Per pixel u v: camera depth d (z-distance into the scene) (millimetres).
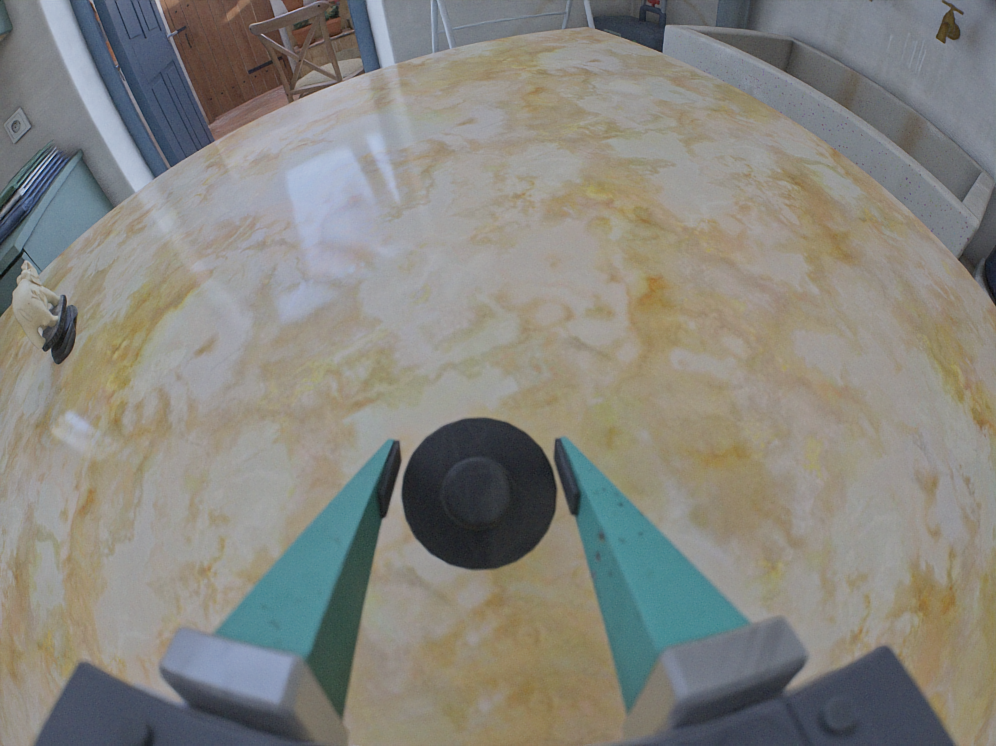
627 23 1069
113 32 606
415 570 182
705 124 383
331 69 1667
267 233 329
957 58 311
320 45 2521
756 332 235
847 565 154
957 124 418
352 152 389
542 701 145
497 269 276
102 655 142
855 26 523
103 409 245
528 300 260
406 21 949
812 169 339
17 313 220
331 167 377
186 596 172
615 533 88
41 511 195
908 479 169
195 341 270
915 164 346
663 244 280
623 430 211
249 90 2859
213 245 334
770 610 152
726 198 308
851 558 156
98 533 189
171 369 258
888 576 144
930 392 196
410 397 231
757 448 197
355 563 86
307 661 52
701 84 455
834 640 135
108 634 151
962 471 160
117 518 196
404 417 225
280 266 301
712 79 471
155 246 356
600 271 269
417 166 356
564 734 135
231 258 317
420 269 282
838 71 640
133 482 211
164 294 307
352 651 74
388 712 144
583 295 259
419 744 135
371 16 1007
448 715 144
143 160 968
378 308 267
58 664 128
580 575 175
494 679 152
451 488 117
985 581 114
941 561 136
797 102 484
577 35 591
